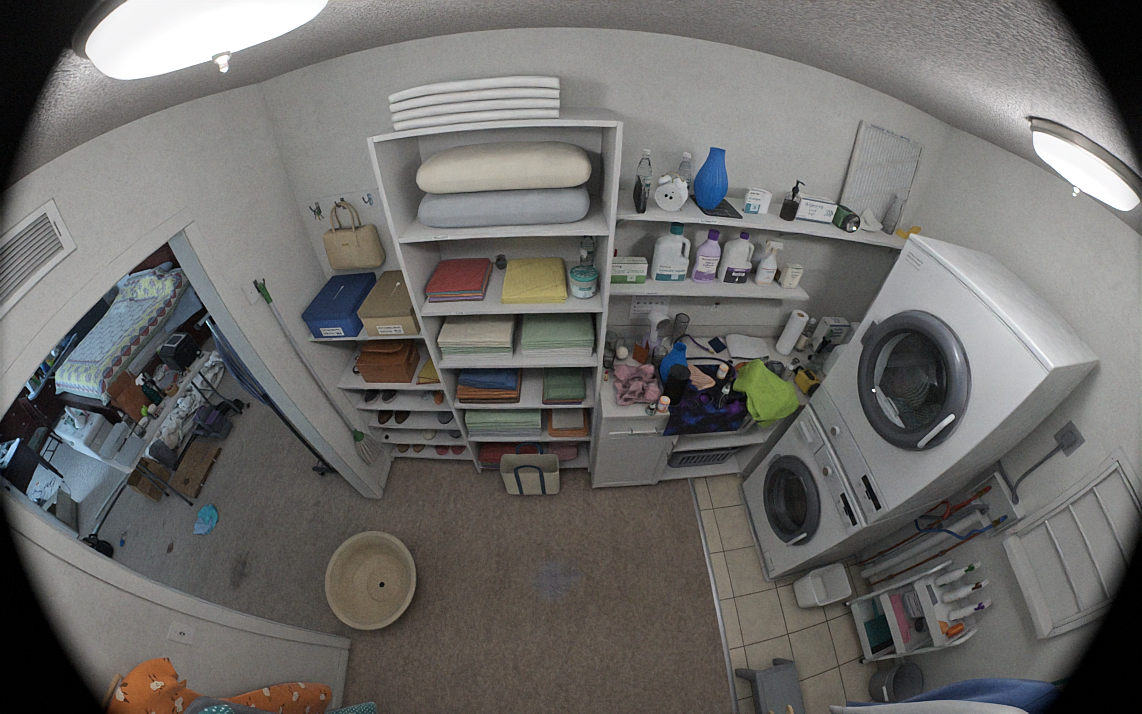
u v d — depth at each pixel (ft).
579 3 1.948
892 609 3.899
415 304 4.408
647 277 5.339
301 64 2.808
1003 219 2.980
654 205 4.340
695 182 4.197
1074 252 1.877
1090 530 1.348
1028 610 1.894
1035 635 1.588
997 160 2.828
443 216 3.693
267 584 5.175
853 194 4.492
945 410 2.545
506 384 5.854
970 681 0.885
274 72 2.686
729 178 4.621
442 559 6.227
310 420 4.895
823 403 4.815
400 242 3.784
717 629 5.262
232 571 5.147
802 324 5.883
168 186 2.132
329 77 3.270
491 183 3.486
